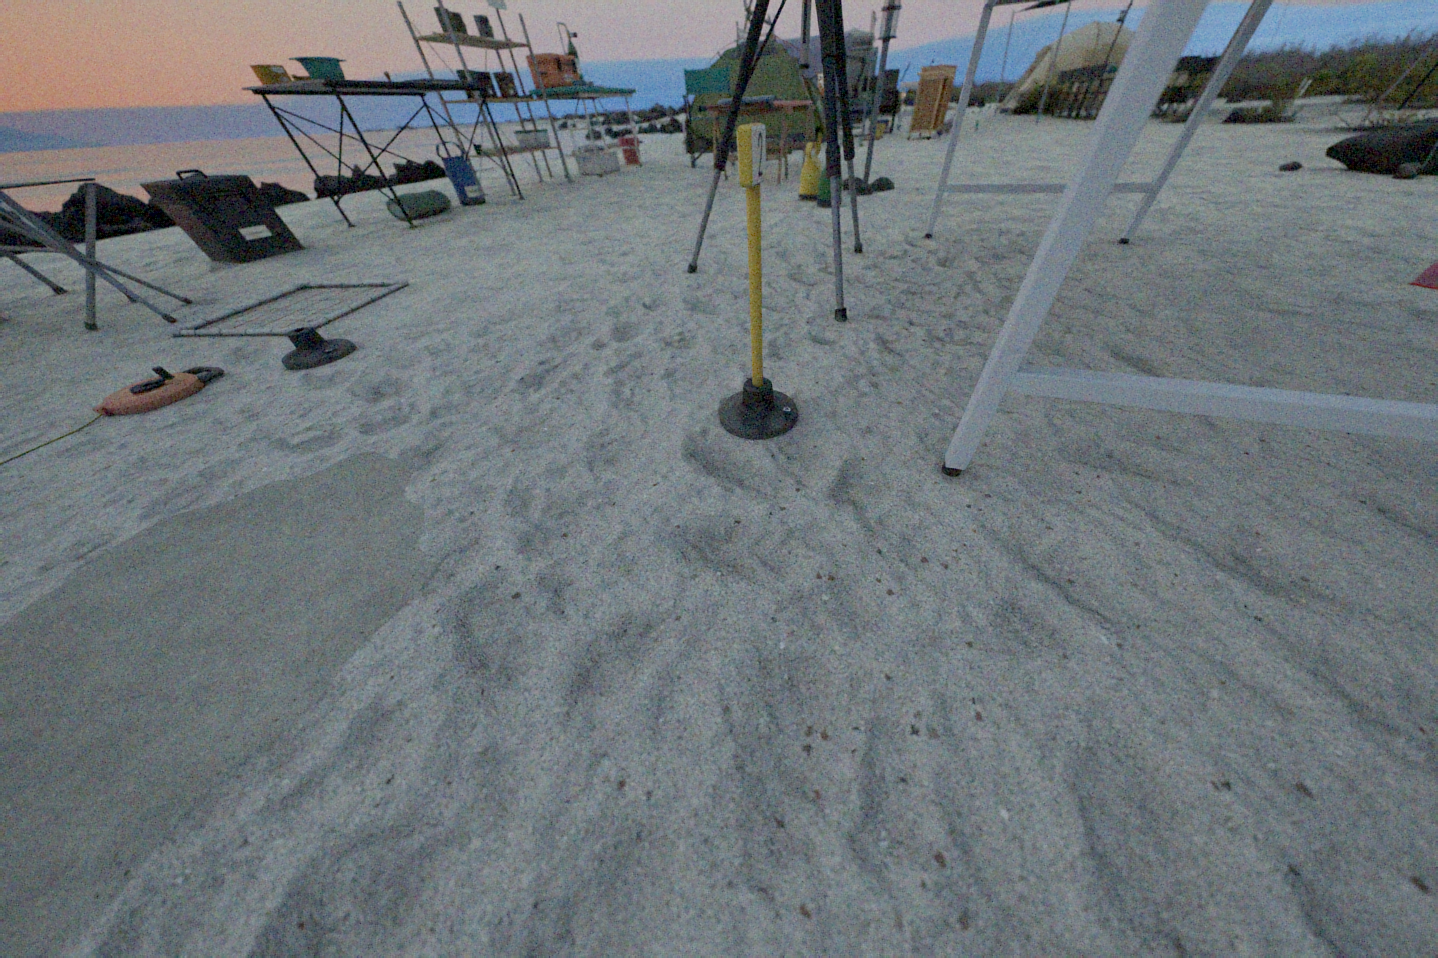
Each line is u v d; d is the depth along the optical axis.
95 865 0.357
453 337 1.221
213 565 0.603
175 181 1.849
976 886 0.326
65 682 0.481
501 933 0.319
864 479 0.684
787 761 0.394
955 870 0.334
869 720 0.417
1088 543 0.568
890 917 0.316
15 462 0.831
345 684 0.468
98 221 4.027
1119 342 1.010
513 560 0.590
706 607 0.520
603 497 0.679
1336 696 0.415
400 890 0.339
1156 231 1.760
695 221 2.355
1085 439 0.737
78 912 0.336
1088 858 0.335
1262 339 0.990
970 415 0.589
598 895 0.332
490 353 1.124
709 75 4.340
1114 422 0.770
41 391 1.070
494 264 1.833
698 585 0.545
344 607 0.538
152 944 0.322
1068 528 0.589
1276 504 0.605
